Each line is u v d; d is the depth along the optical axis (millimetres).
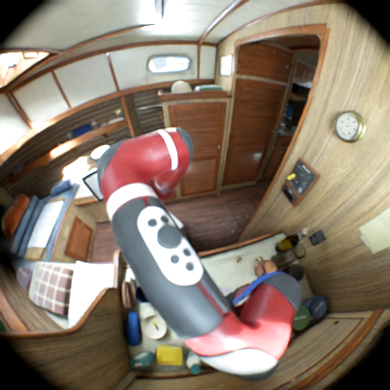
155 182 561
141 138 252
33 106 514
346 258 298
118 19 240
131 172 209
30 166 840
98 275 542
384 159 162
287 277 180
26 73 272
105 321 306
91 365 140
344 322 194
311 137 417
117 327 346
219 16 381
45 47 186
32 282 475
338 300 288
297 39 469
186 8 319
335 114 284
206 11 349
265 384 124
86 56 528
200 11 350
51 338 105
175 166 305
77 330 182
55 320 368
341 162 313
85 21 172
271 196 776
